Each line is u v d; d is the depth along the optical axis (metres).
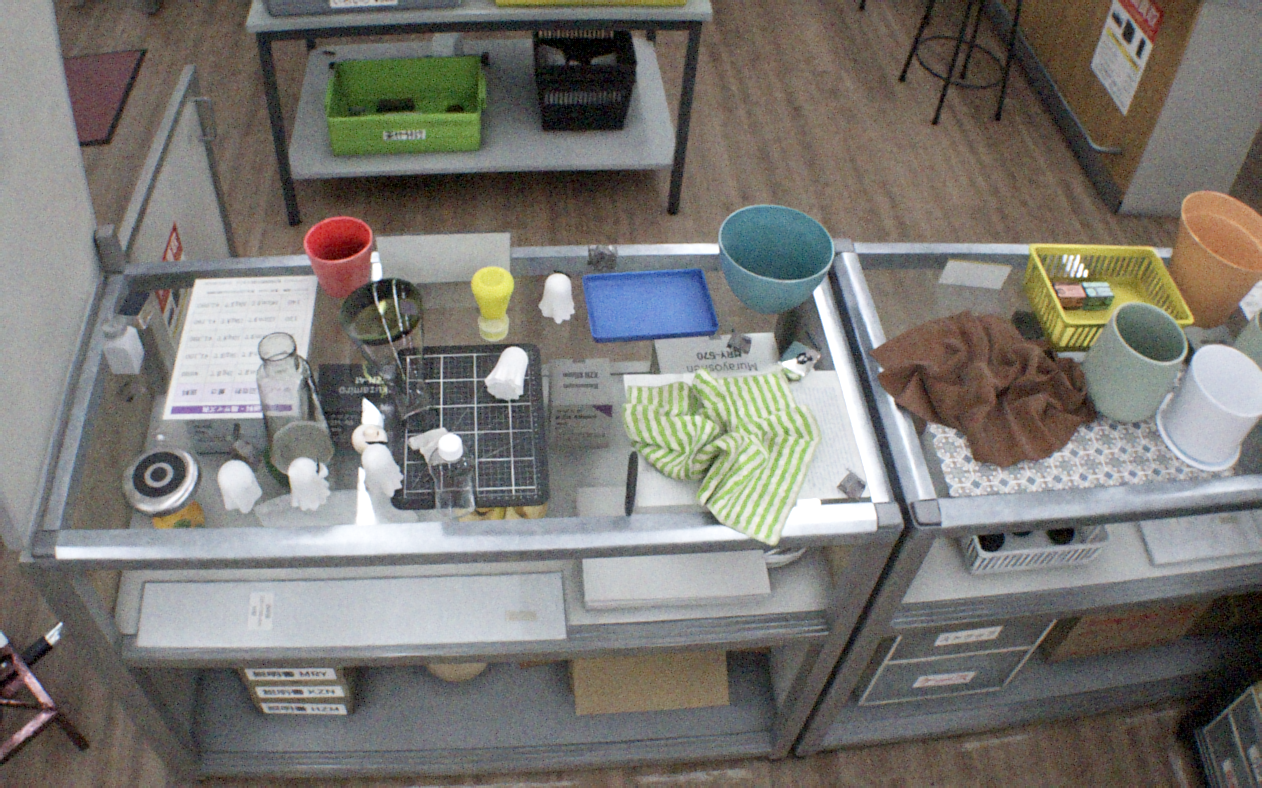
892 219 3.366
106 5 4.058
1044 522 1.567
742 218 1.777
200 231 2.534
